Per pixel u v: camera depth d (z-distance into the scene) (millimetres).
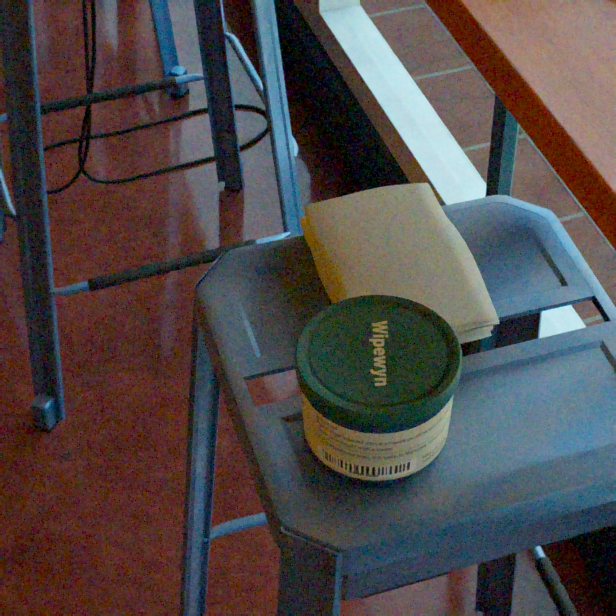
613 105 801
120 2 2777
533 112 810
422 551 967
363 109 2319
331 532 947
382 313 990
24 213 1773
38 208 1757
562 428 1030
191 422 1238
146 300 2166
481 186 2098
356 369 950
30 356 1915
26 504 1869
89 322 2125
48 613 1746
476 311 1073
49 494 1883
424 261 1107
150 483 1907
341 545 941
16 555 1807
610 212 750
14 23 1614
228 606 1770
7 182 2355
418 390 939
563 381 1065
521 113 826
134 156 2423
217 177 2356
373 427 928
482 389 1054
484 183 2104
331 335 972
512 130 1570
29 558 1805
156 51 2658
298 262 1147
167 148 2443
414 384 943
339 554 939
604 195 752
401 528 953
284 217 1921
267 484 976
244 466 1938
